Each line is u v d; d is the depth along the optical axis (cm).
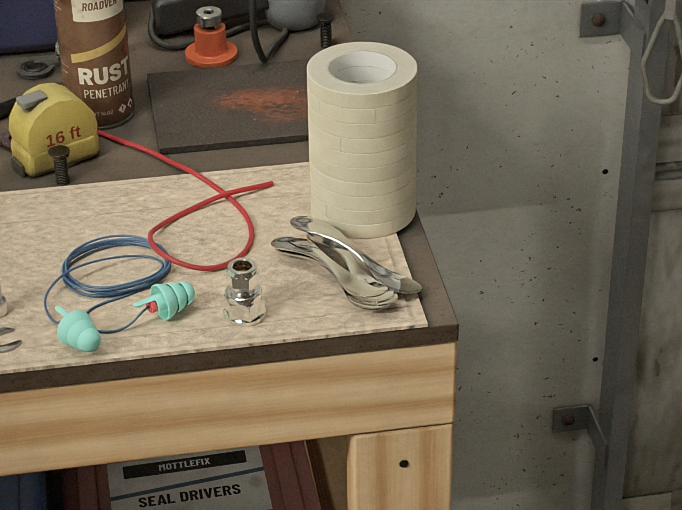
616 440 229.8
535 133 212.3
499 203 217.2
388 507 154.0
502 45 204.8
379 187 150.4
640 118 202.4
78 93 168.1
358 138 147.5
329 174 150.6
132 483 176.2
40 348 140.9
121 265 150.4
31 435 143.1
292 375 144.1
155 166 164.5
